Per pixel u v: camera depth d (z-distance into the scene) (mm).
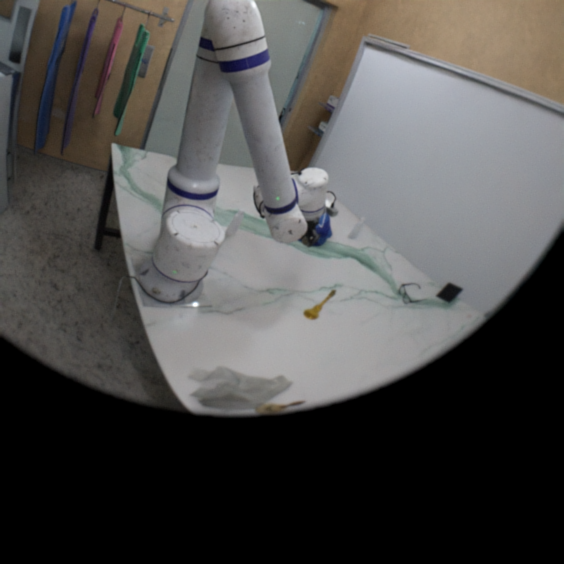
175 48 2595
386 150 1542
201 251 635
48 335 603
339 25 2898
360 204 1542
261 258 1000
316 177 899
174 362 387
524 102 865
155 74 2384
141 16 2264
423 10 2294
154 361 756
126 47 2267
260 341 541
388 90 1677
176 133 2764
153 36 2324
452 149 1167
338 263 1040
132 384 485
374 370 327
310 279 908
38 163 2114
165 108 2683
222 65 693
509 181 792
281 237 720
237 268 905
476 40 1752
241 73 672
